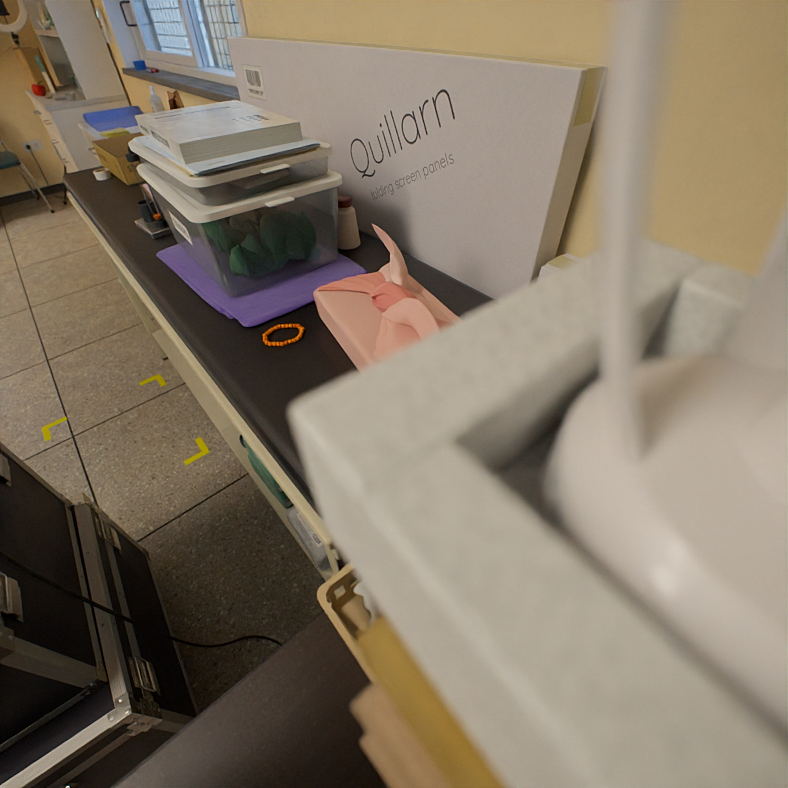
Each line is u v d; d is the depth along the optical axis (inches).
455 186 30.82
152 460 61.70
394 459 4.13
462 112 27.27
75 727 25.58
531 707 2.70
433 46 30.33
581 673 2.80
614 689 2.72
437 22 29.13
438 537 3.53
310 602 47.08
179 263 34.31
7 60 123.93
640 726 2.57
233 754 15.23
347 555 6.16
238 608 46.64
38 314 90.95
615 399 3.65
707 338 6.74
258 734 15.68
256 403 23.24
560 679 2.78
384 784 14.61
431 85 28.06
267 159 26.23
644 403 4.72
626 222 2.61
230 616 46.02
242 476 59.57
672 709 2.63
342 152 39.23
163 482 58.89
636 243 2.71
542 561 3.37
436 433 4.37
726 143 20.35
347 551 5.98
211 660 42.88
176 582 48.74
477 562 3.37
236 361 25.90
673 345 7.26
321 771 14.88
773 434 3.77
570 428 5.12
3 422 67.49
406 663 5.54
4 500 27.24
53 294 97.10
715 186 21.57
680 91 20.74
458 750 4.87
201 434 65.29
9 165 122.39
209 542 52.36
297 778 14.74
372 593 5.90
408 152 32.76
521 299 6.23
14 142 135.38
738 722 2.57
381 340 23.00
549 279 6.65
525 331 5.64
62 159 111.96
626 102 2.21
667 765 2.43
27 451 63.06
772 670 3.03
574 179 26.16
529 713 2.73
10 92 128.28
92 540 34.83
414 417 4.53
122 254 37.73
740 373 5.01
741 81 18.78
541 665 2.84
